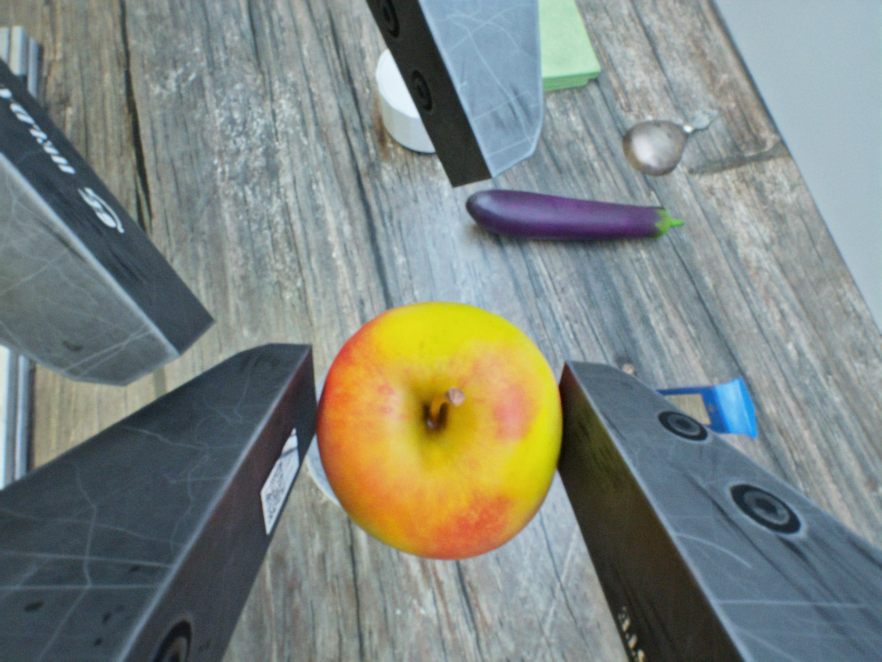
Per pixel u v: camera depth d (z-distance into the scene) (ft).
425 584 1.045
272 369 0.259
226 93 1.388
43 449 1.065
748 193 1.428
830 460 1.201
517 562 1.073
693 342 1.268
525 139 0.247
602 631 1.045
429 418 0.270
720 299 1.313
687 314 1.292
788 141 1.483
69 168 0.218
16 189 0.177
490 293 1.264
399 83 1.199
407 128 1.239
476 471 0.234
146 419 0.207
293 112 1.386
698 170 1.439
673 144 1.394
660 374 1.234
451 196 1.344
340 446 0.250
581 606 1.056
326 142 1.365
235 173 1.311
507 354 0.253
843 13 1.250
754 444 1.198
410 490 0.237
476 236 1.312
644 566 0.184
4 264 0.182
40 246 0.185
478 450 0.237
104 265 0.197
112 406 1.104
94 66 1.379
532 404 0.245
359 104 1.413
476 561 1.066
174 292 0.253
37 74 1.356
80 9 1.436
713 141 1.477
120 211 0.248
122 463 0.180
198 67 1.407
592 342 1.246
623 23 1.596
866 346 1.305
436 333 0.262
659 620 0.171
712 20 1.633
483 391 0.242
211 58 1.420
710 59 1.578
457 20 0.218
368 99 1.421
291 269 1.240
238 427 0.206
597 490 0.236
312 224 1.284
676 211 1.389
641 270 1.321
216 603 0.170
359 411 0.249
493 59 0.229
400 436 0.249
